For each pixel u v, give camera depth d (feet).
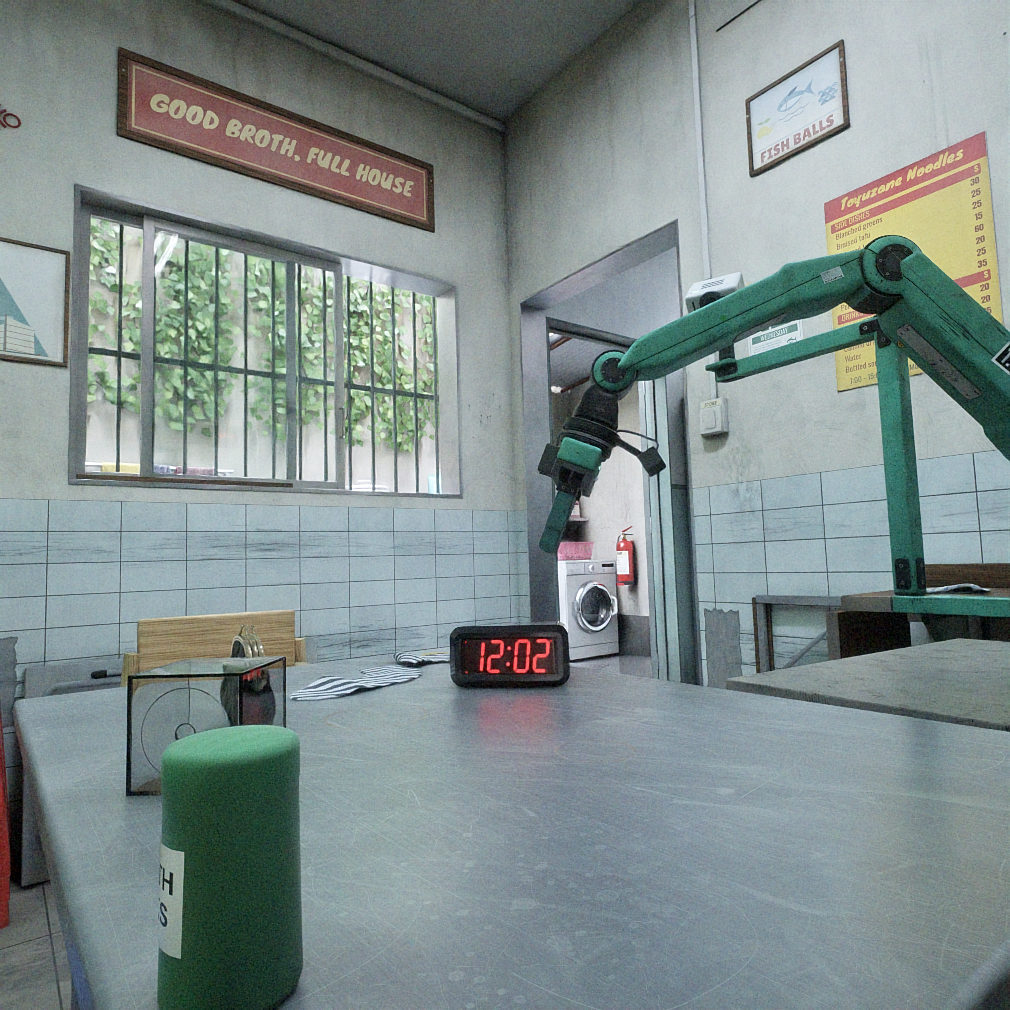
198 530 7.794
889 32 6.258
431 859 1.079
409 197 9.881
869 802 1.261
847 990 0.723
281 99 8.845
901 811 1.212
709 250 7.780
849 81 6.545
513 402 10.714
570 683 2.559
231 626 4.251
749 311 2.596
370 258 9.435
